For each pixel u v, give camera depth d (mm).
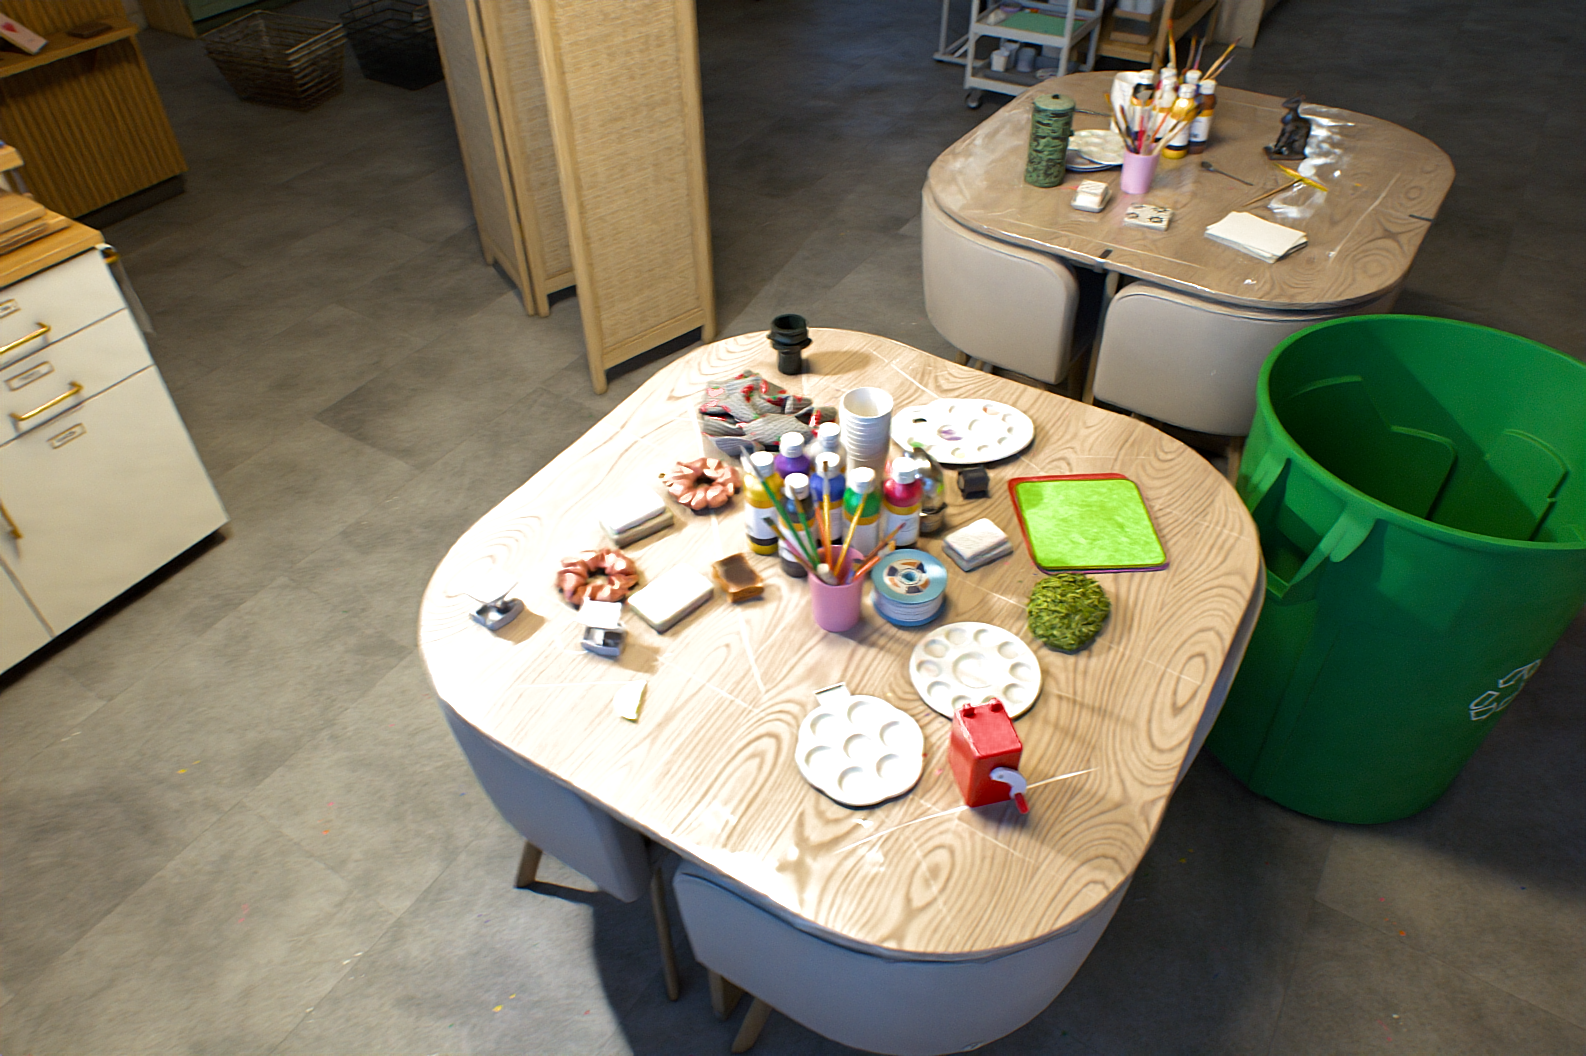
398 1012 1851
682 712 1382
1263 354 2162
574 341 3418
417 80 5157
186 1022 1847
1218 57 5121
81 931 1976
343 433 3087
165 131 4121
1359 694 1837
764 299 3580
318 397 3223
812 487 1432
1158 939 1915
